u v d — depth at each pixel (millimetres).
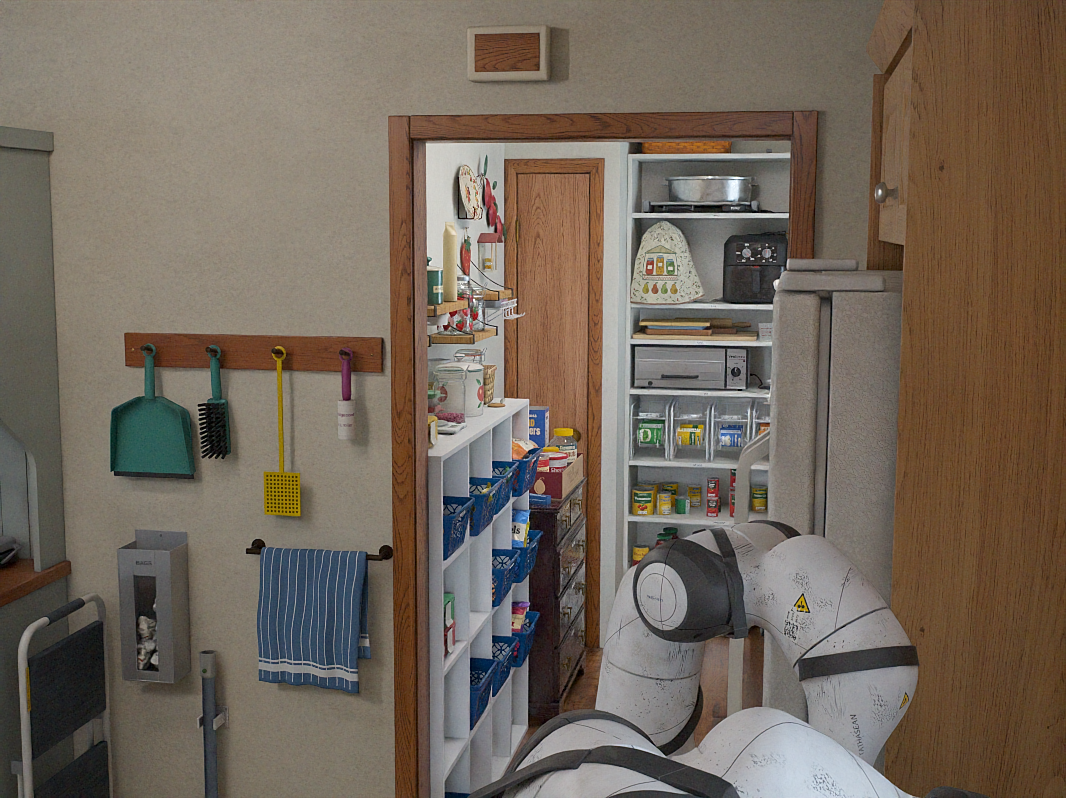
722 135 3260
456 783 4080
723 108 3266
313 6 3423
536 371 5853
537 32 3274
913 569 1846
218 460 3628
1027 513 1809
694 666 1479
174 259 3579
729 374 5995
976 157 1764
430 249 4631
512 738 4856
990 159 1761
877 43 2483
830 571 1307
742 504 2391
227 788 3748
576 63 3318
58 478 3695
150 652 3672
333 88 3440
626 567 6154
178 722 3750
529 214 5772
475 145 5234
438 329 4765
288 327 3544
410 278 3449
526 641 4691
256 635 3672
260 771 3722
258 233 3526
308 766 3693
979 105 1755
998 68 1745
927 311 1800
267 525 3626
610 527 5879
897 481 1835
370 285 3487
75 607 3544
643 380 6059
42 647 3639
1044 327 1775
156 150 3550
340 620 3541
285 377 3563
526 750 902
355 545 3586
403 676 3590
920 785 1882
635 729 913
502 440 4546
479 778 4390
